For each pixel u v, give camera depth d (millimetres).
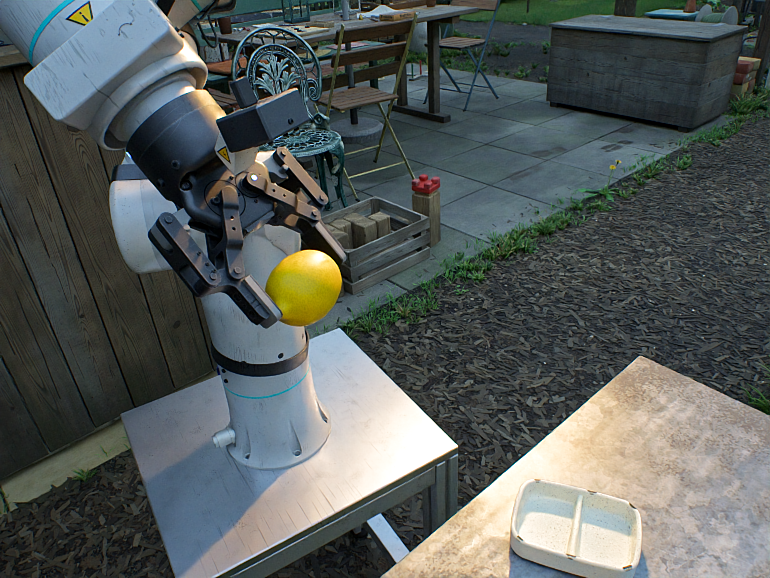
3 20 390
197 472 828
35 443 1569
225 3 841
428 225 2418
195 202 409
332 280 442
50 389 1545
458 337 2013
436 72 4068
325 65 6242
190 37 786
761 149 3383
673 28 3681
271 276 435
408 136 3955
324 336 1090
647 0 9000
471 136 3875
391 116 4392
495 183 3171
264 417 795
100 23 363
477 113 4329
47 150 1335
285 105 373
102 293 1545
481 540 524
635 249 2459
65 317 1503
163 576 1311
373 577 1283
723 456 586
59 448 1653
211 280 392
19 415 1513
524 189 3069
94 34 363
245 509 770
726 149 3417
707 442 603
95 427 1676
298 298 423
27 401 1515
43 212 1378
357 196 3119
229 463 839
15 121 1272
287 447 823
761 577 476
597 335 1973
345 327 2100
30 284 1417
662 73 3660
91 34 363
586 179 3136
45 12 376
